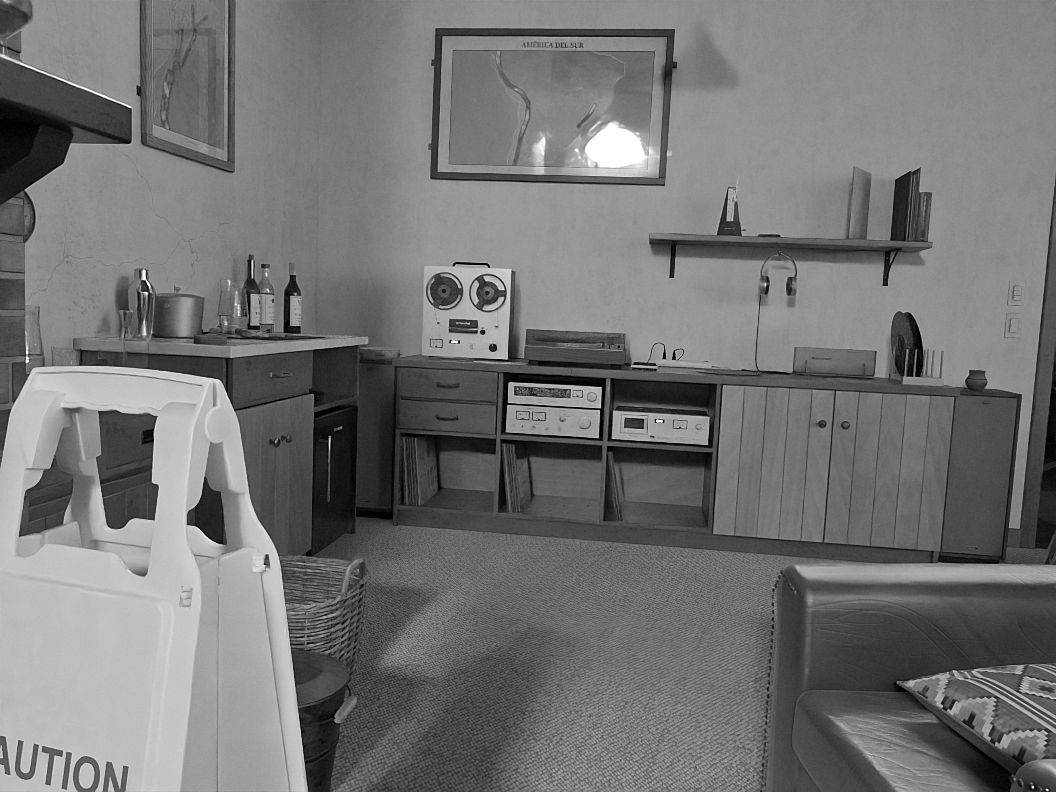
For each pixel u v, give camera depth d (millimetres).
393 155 4300
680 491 4188
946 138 3934
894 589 1432
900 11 3912
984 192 3933
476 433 3849
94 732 676
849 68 3964
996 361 3993
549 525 3861
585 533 3841
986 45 3875
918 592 1432
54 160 1433
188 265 3195
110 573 696
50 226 2457
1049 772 835
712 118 4070
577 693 2297
